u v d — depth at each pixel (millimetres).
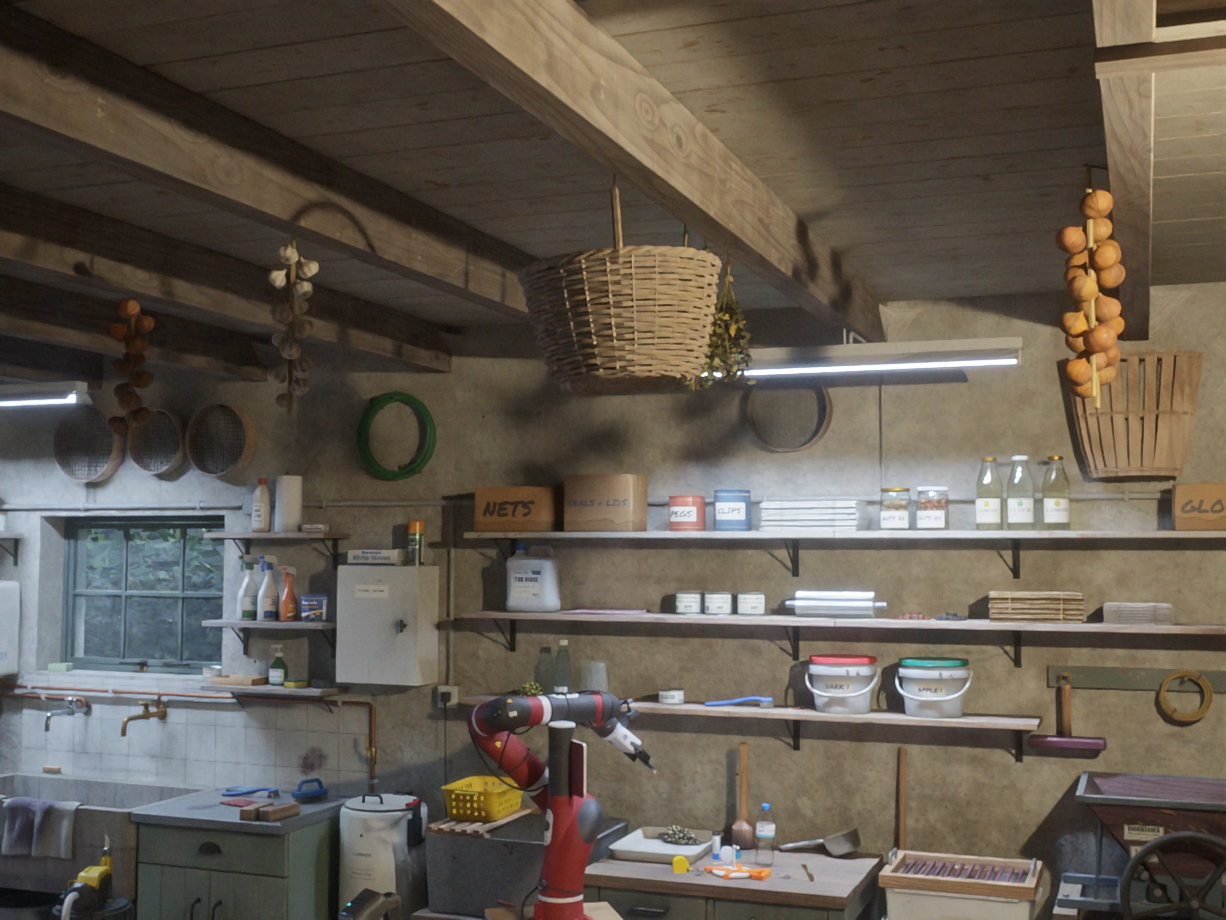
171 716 5964
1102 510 4694
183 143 2688
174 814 5224
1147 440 4479
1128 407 4488
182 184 2720
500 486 5491
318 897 5253
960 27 2379
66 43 2396
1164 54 1932
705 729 5134
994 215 3705
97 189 3464
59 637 6390
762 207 3361
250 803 5404
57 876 5381
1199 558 4577
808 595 4883
